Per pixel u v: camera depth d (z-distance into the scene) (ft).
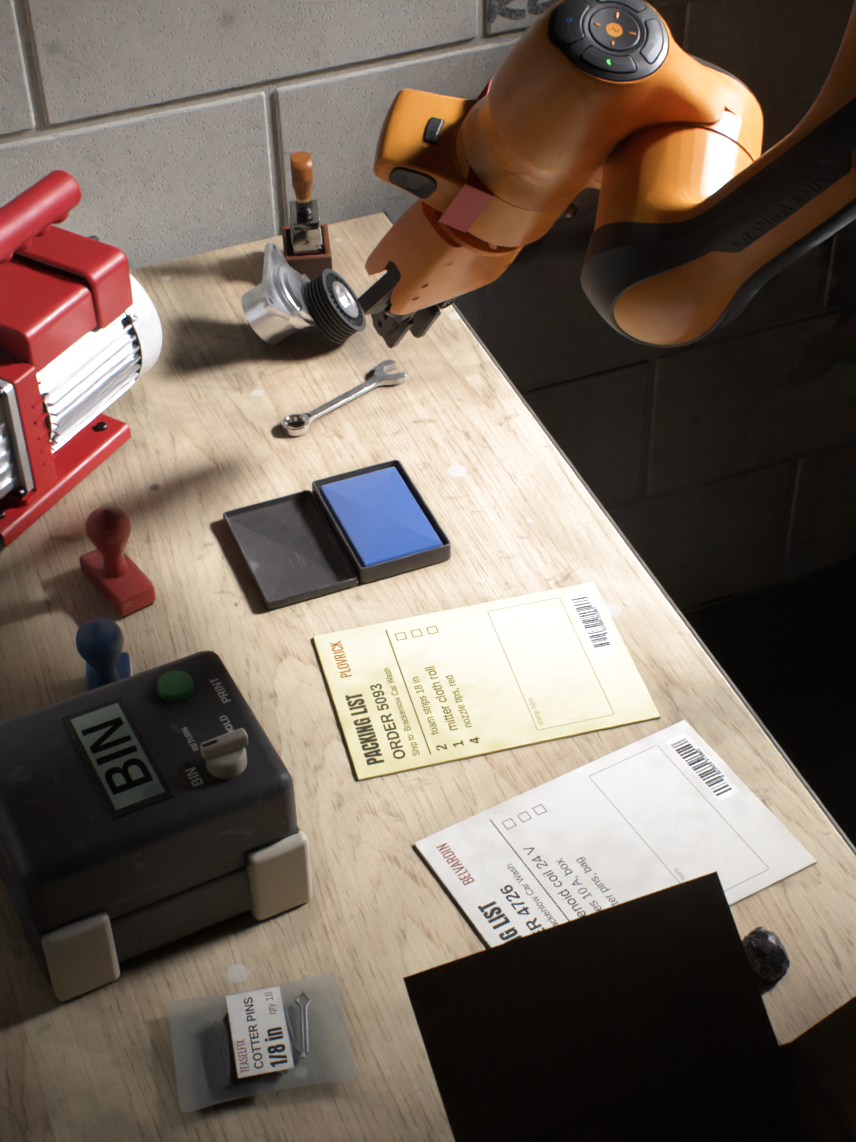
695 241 3.606
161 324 5.355
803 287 6.742
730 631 7.841
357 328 5.184
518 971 3.077
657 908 3.146
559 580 4.529
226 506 4.759
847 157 3.395
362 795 4.041
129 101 5.306
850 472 7.481
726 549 7.498
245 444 4.943
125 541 4.398
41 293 4.610
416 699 4.238
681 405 6.888
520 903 3.812
